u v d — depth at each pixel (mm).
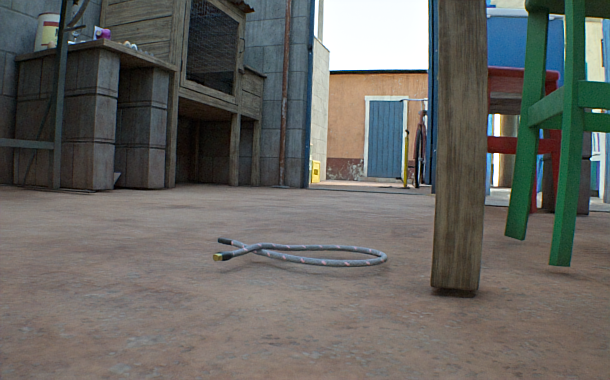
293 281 461
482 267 558
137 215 1007
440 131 411
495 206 1981
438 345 287
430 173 3215
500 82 1337
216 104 2739
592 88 507
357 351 276
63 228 725
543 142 1234
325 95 7309
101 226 785
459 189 406
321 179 7295
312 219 1114
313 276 488
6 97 1908
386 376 239
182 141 3469
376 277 492
